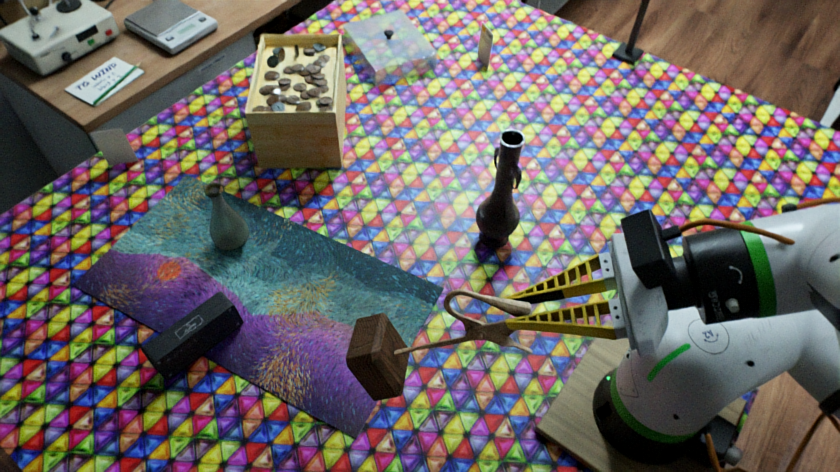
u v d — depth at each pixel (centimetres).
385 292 107.8
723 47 304.0
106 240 114.7
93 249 113.3
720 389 72.0
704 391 71.9
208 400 95.6
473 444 91.8
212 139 131.7
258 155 123.5
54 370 98.4
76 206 119.7
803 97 280.9
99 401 95.3
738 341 73.0
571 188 123.9
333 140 120.8
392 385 77.7
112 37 150.7
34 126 165.9
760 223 62.1
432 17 160.8
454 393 96.7
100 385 97.0
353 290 108.0
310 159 124.8
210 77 157.7
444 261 112.4
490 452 91.0
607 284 69.6
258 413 94.4
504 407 95.3
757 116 137.9
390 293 107.7
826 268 52.8
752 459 179.4
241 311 105.2
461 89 142.8
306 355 100.2
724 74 290.8
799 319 76.2
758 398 191.0
